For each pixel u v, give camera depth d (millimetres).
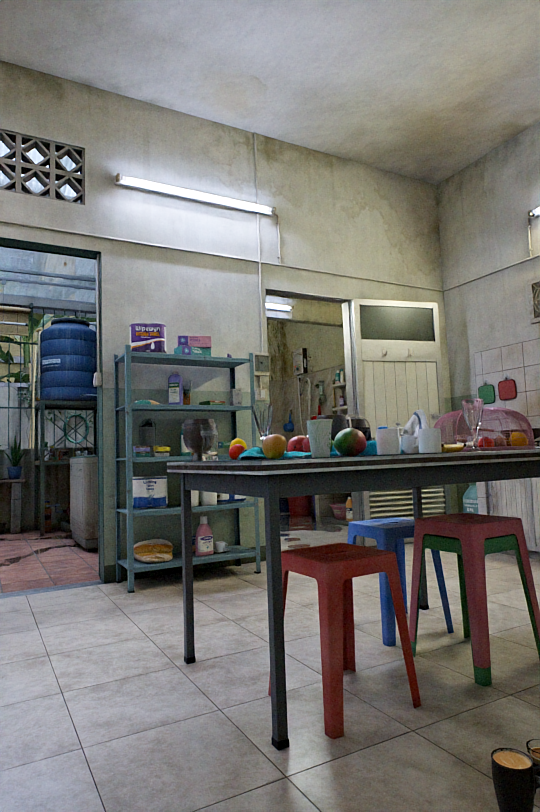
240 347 3966
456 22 3191
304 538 4871
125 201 3654
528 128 4276
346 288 4493
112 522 3411
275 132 4212
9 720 1600
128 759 1368
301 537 4936
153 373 3632
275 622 1414
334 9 3066
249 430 3936
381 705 1609
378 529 2209
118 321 3553
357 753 1357
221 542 3569
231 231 4023
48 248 3449
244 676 1858
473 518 1975
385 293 4695
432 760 1315
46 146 3500
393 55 3438
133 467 3508
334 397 6549
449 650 2030
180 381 3462
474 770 1268
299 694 1703
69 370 5976
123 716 1599
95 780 1283
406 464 1630
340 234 4518
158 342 3425
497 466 1888
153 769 1319
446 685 1729
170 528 3586
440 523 1922
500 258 4494
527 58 3508
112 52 3327
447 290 5001
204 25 3145
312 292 4324
